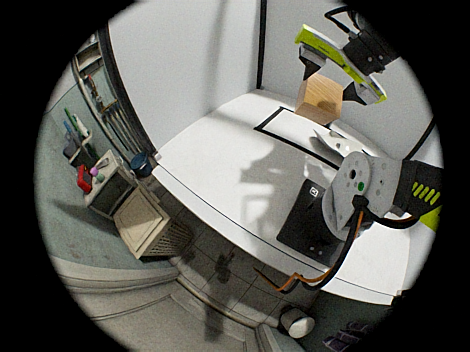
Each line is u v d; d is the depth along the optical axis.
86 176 0.421
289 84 0.477
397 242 0.143
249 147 0.319
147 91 0.203
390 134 0.281
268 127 0.369
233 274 0.857
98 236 0.360
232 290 0.777
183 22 0.129
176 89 0.264
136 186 0.715
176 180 0.270
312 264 0.170
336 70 0.294
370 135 0.372
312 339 0.276
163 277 0.604
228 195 0.248
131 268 0.415
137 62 0.136
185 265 0.879
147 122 0.250
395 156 0.307
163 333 0.196
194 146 0.324
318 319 0.431
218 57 0.291
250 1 0.149
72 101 0.299
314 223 0.167
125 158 1.190
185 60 0.223
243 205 0.236
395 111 0.203
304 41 0.091
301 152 0.313
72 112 0.355
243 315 0.640
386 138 0.309
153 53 0.148
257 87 0.567
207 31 0.193
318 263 0.170
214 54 0.273
